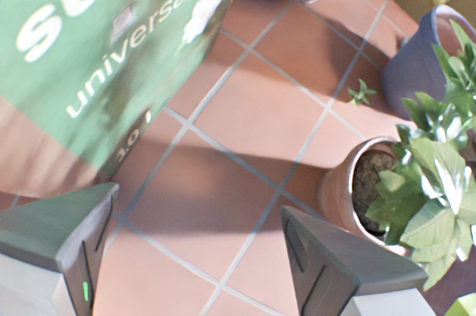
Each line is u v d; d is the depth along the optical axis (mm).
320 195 372
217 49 379
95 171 231
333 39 449
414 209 162
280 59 409
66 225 56
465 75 179
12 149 90
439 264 184
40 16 63
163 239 321
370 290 64
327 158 408
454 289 1648
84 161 190
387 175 237
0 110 69
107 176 281
